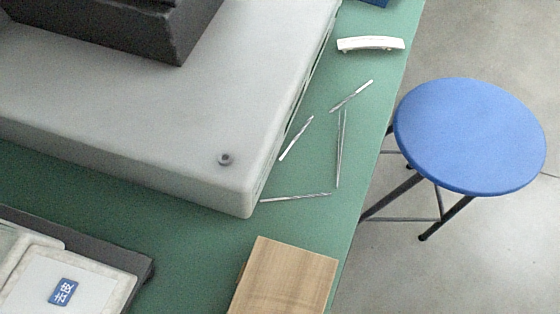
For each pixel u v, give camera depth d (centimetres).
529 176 65.8
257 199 40.2
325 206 42.2
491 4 166.0
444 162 66.7
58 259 29.2
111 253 35.5
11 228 28.8
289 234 40.8
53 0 30.3
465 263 117.0
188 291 38.1
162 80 33.6
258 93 33.2
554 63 152.2
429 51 153.6
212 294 38.0
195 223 41.1
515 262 117.4
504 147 68.3
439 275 115.3
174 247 39.9
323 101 48.2
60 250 30.9
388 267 116.1
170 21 28.6
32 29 36.0
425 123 70.1
